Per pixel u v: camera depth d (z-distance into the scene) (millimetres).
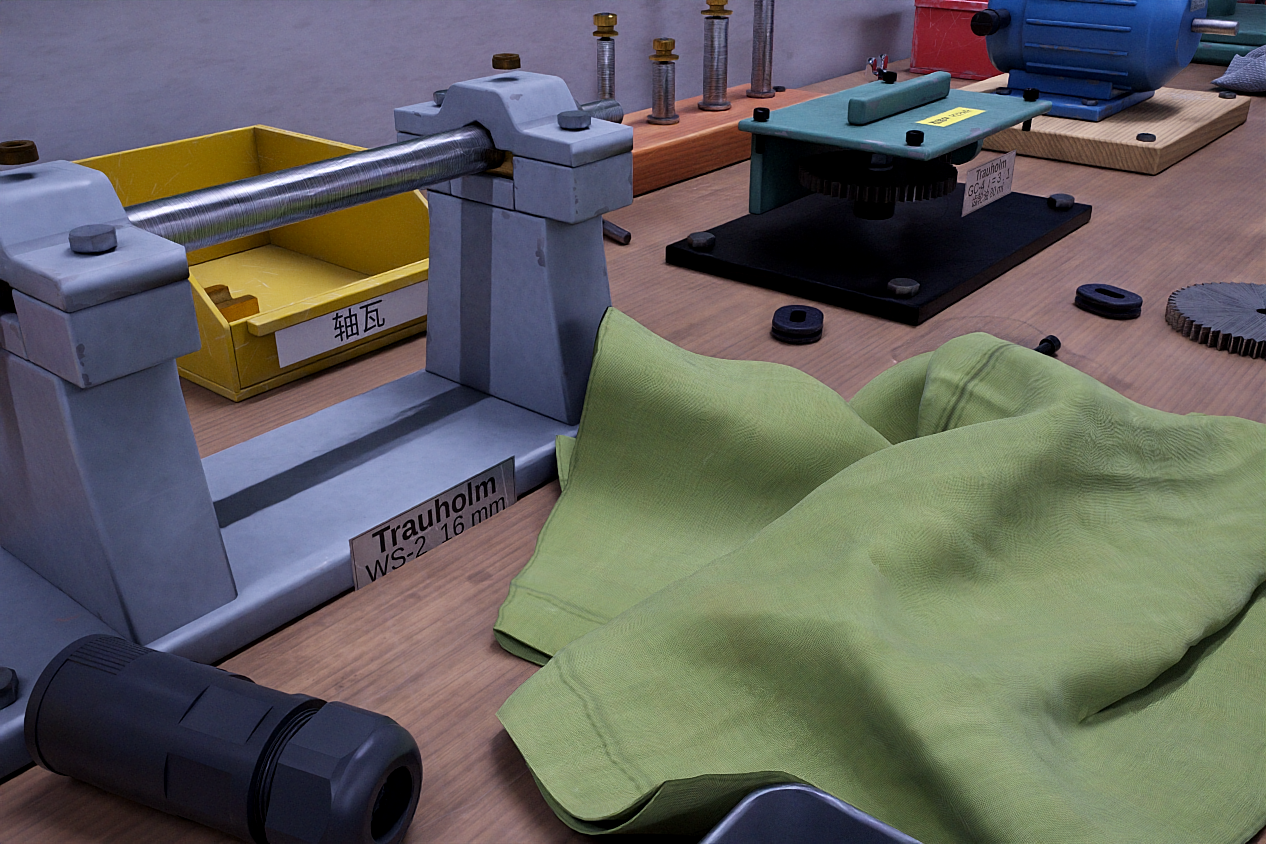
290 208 347
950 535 322
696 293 595
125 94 613
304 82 693
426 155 383
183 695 264
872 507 333
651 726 293
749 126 614
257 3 656
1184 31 835
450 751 296
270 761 253
